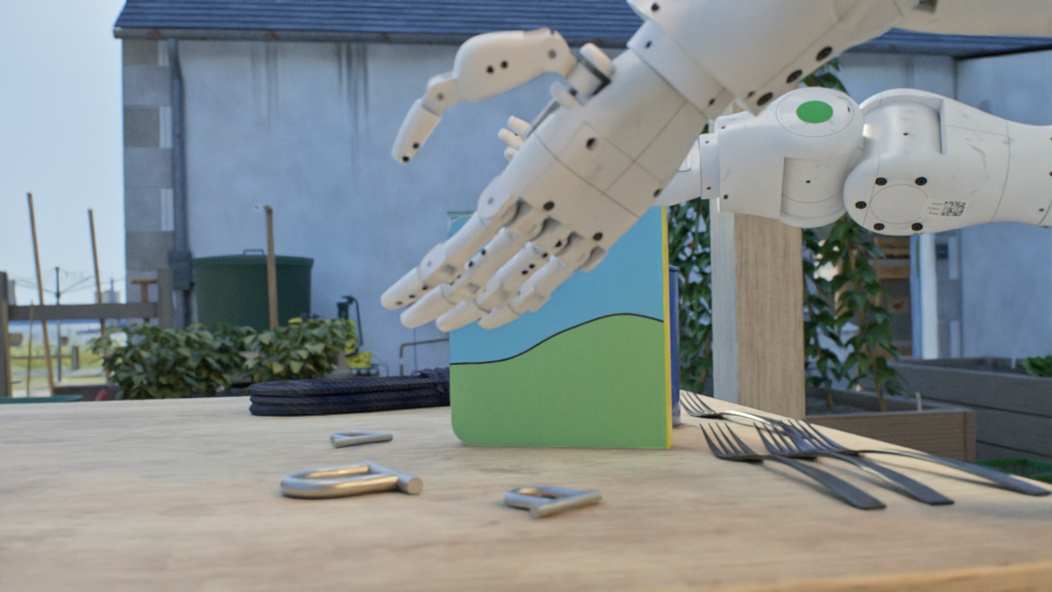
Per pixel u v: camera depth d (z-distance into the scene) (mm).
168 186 6758
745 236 1553
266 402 887
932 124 737
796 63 394
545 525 412
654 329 627
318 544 387
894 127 733
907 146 716
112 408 1001
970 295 7586
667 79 405
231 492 507
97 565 360
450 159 7073
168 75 6758
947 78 7700
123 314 4476
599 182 431
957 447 2918
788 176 753
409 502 469
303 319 4789
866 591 327
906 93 746
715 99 413
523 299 483
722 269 1610
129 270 6716
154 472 578
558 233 447
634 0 411
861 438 661
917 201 721
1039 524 393
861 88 7582
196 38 6585
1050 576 338
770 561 348
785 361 1564
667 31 392
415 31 6906
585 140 411
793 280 1566
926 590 330
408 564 353
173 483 538
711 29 386
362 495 490
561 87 412
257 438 729
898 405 3305
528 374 650
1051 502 435
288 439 719
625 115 410
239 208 6838
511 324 652
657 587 319
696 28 388
